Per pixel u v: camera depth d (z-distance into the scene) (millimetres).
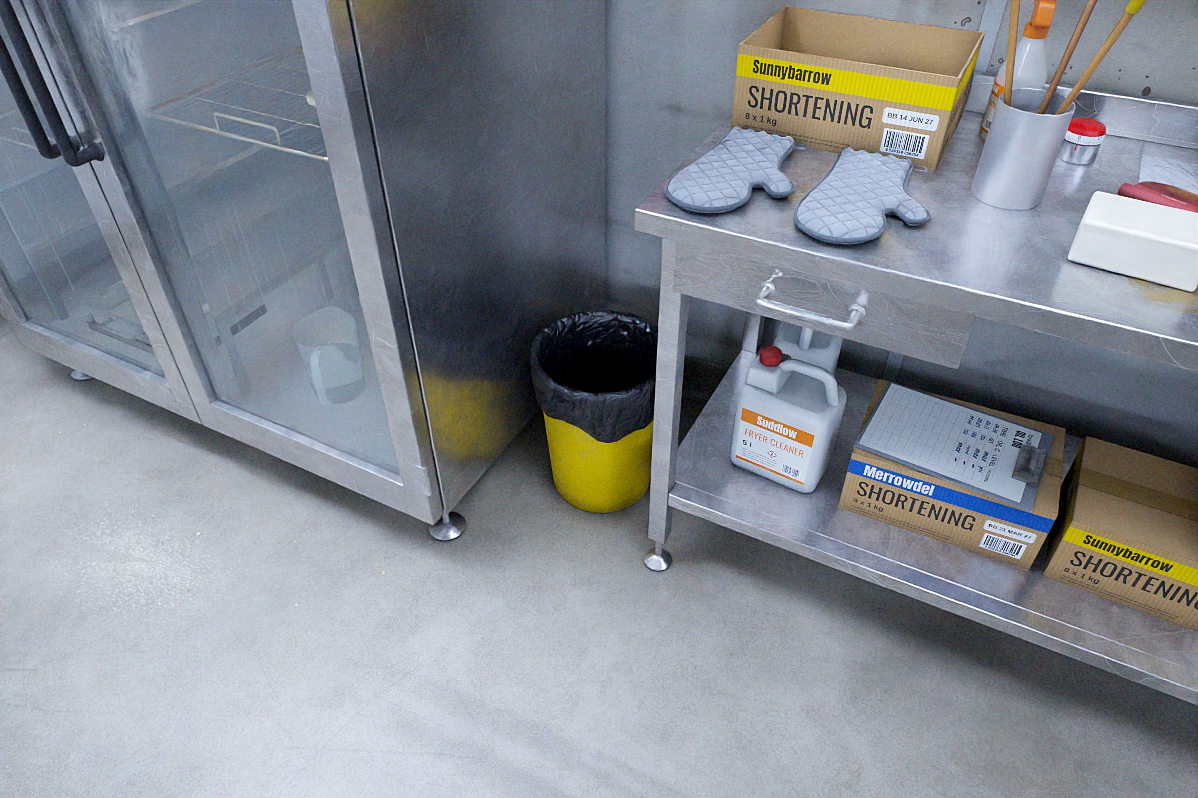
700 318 2202
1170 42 1392
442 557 1922
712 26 1738
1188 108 1413
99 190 1659
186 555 1936
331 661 1721
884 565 1581
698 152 1458
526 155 1686
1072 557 1503
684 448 1828
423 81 1338
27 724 1625
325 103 1227
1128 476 1535
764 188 1325
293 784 1530
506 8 1477
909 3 1541
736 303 1358
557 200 1861
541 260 1879
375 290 1428
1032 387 1869
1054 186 1346
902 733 1590
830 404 1613
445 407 1701
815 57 1372
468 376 1746
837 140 1434
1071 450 1809
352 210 1336
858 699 1644
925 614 1791
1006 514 1517
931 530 1618
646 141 1970
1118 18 1406
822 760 1552
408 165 1368
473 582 1868
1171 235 1094
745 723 1609
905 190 1305
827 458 1712
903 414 1663
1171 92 1431
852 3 1586
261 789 1524
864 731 1594
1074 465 1632
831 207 1244
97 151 1574
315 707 1644
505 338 1839
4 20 1378
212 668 1712
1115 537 1436
